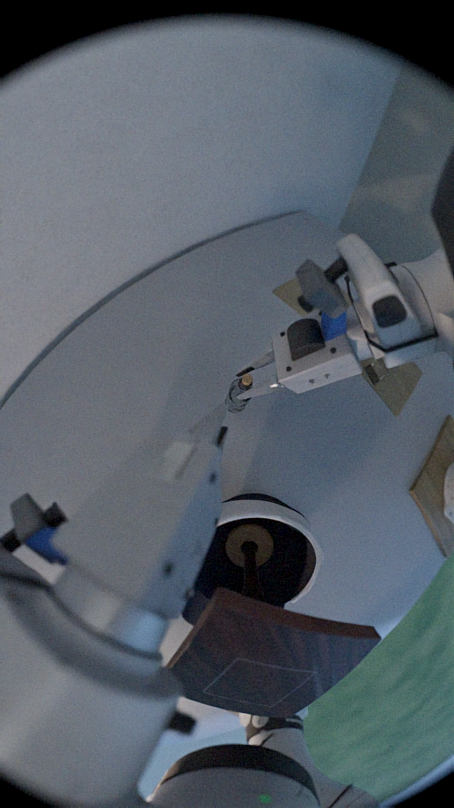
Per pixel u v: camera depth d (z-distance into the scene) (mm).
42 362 439
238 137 230
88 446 389
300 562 279
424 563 311
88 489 371
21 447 392
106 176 208
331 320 137
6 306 285
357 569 325
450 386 402
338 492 361
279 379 204
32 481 375
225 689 86
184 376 415
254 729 135
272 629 89
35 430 400
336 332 151
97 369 425
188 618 243
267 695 82
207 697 86
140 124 129
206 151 249
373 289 84
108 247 368
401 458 368
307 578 237
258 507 239
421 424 382
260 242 509
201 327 439
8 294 269
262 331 434
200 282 470
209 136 210
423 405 392
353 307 145
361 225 705
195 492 82
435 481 340
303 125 206
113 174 212
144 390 411
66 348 443
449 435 360
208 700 85
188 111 131
